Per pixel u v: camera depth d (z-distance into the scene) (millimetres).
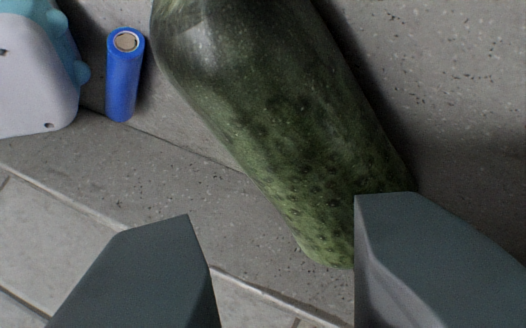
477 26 163
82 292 87
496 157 207
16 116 263
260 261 289
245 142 180
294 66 164
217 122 177
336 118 179
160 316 78
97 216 307
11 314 293
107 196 312
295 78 165
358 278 113
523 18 152
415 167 237
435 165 229
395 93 205
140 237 103
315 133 177
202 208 306
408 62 189
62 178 319
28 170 322
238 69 158
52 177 319
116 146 329
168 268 91
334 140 181
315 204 197
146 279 88
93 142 331
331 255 216
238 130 176
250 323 288
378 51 192
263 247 293
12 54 226
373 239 92
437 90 193
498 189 222
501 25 158
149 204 308
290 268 287
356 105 186
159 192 312
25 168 323
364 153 192
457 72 182
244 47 155
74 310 83
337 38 196
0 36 219
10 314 293
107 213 306
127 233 105
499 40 163
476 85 182
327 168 186
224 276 287
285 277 284
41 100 255
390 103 211
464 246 87
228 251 293
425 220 96
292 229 217
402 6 170
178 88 171
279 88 165
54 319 81
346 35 193
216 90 163
